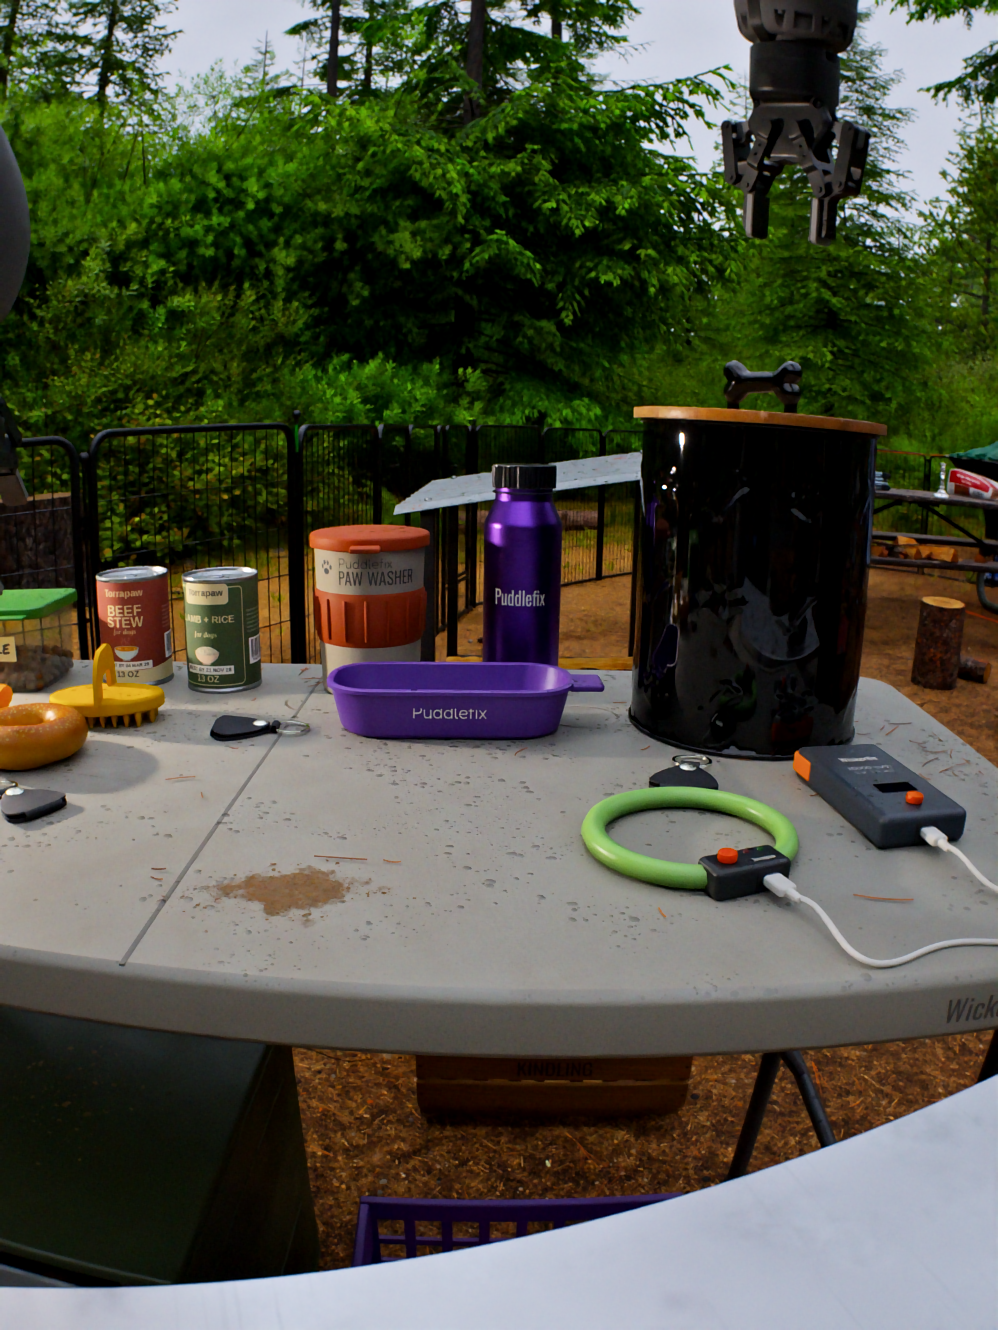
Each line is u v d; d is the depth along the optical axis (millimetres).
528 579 866
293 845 573
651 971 440
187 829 588
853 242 12309
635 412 759
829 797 636
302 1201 948
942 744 768
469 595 5119
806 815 624
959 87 10072
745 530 691
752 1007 420
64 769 681
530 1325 237
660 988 425
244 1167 738
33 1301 222
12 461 659
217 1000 426
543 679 833
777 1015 421
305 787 666
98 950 438
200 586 865
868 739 782
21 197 429
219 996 426
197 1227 603
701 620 725
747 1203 287
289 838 582
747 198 676
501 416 8821
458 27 10024
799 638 707
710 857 521
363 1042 430
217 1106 745
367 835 591
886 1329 220
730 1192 293
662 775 682
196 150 7305
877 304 11343
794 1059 918
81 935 450
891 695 920
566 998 422
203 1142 696
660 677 766
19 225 433
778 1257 259
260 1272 755
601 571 6207
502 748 756
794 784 681
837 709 740
